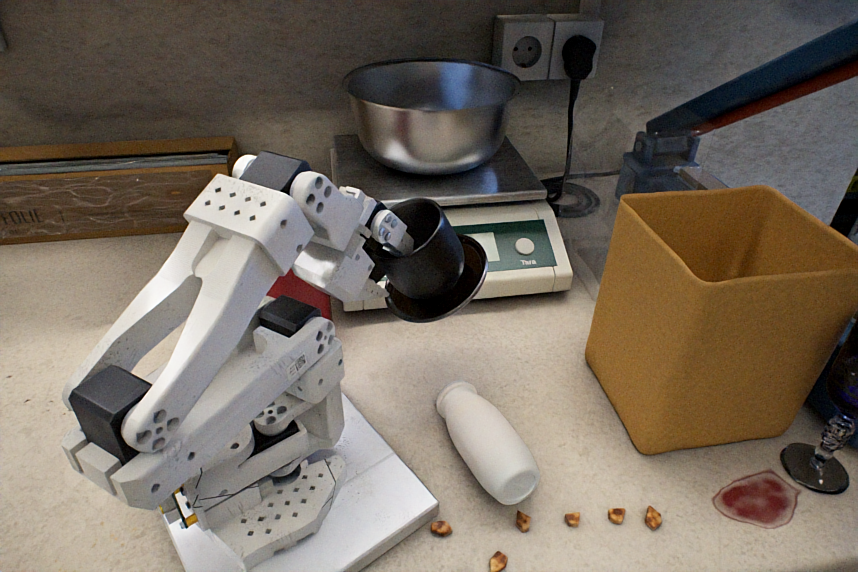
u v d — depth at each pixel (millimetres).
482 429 413
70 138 732
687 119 647
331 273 352
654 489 426
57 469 433
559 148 860
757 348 396
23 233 685
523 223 620
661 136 710
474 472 407
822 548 390
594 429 471
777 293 366
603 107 833
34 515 402
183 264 279
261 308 352
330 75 742
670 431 433
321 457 426
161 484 258
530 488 401
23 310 588
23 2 640
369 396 498
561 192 785
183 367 250
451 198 614
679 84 833
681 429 436
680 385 402
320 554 365
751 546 390
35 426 466
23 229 682
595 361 513
